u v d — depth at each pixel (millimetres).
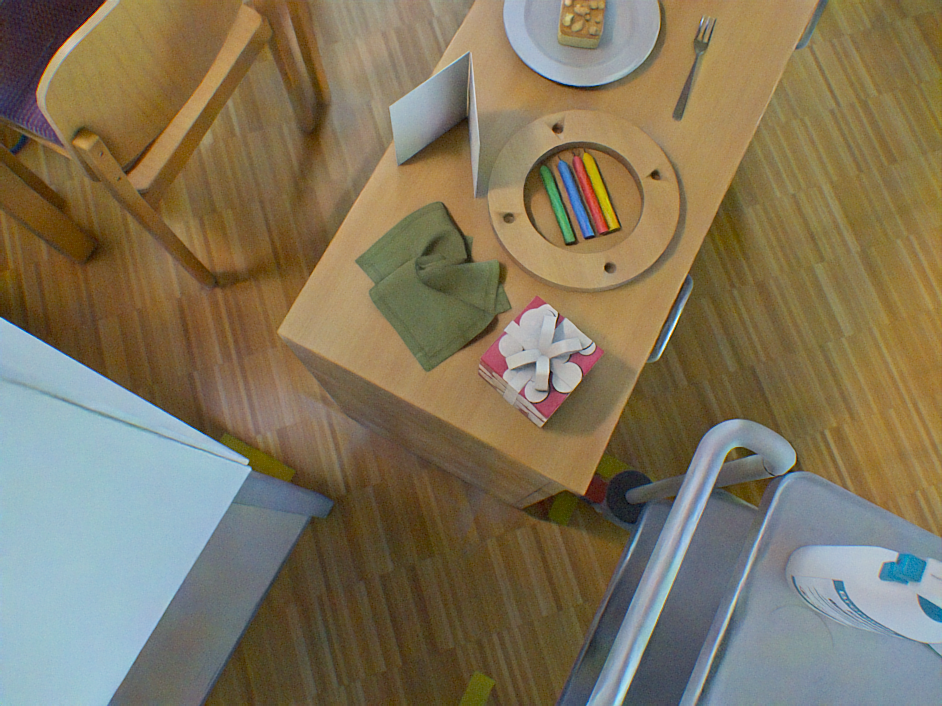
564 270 990
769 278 1850
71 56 1004
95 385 667
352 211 1028
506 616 1648
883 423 1764
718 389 1779
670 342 1806
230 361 1781
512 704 1605
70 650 662
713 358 1798
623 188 1042
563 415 961
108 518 602
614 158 1051
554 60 1077
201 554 1456
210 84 1452
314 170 1907
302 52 1748
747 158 1930
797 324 1821
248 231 1863
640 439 1747
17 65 1393
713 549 1153
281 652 1625
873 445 1751
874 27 2030
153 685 1397
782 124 1955
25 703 629
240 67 1496
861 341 1813
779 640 842
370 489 1711
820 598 790
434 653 1628
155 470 641
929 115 1966
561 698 1365
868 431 1759
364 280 1003
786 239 1876
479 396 966
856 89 1983
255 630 1635
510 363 871
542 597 1659
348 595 1655
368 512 1699
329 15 2020
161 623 1424
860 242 1876
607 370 977
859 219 1891
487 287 994
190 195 1885
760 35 1104
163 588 814
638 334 990
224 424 1744
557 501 1709
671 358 1796
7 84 1385
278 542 1463
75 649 671
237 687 1606
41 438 460
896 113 1966
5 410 415
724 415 1764
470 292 993
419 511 1701
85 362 1777
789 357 1801
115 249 1847
